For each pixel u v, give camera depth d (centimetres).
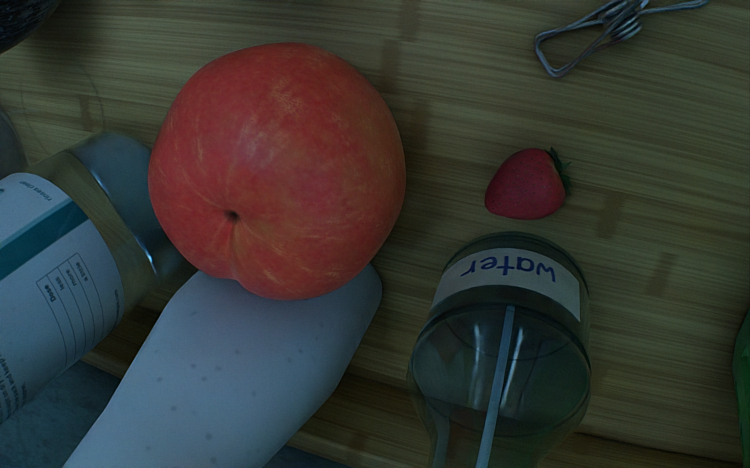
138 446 13.2
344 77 15.2
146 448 13.2
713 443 21.4
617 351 20.9
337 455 22.8
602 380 21.8
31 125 26.4
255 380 15.9
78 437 23.1
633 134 16.9
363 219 14.8
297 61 14.8
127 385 15.2
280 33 19.5
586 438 23.2
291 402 16.3
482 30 17.1
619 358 21.0
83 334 18.6
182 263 26.9
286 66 14.5
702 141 16.2
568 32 16.2
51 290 17.0
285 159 13.5
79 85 23.9
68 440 22.8
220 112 13.8
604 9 15.1
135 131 24.0
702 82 15.3
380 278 23.1
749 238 16.9
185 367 15.6
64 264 17.7
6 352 15.2
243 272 15.4
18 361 15.7
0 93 26.2
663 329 19.8
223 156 13.8
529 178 16.6
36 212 17.7
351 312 20.0
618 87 16.4
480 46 17.4
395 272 22.7
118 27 21.6
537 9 16.2
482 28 17.1
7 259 16.0
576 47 16.3
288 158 13.5
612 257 19.2
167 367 15.6
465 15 17.1
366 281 21.6
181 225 15.1
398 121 19.6
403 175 16.5
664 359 20.3
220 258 15.6
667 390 21.0
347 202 14.3
